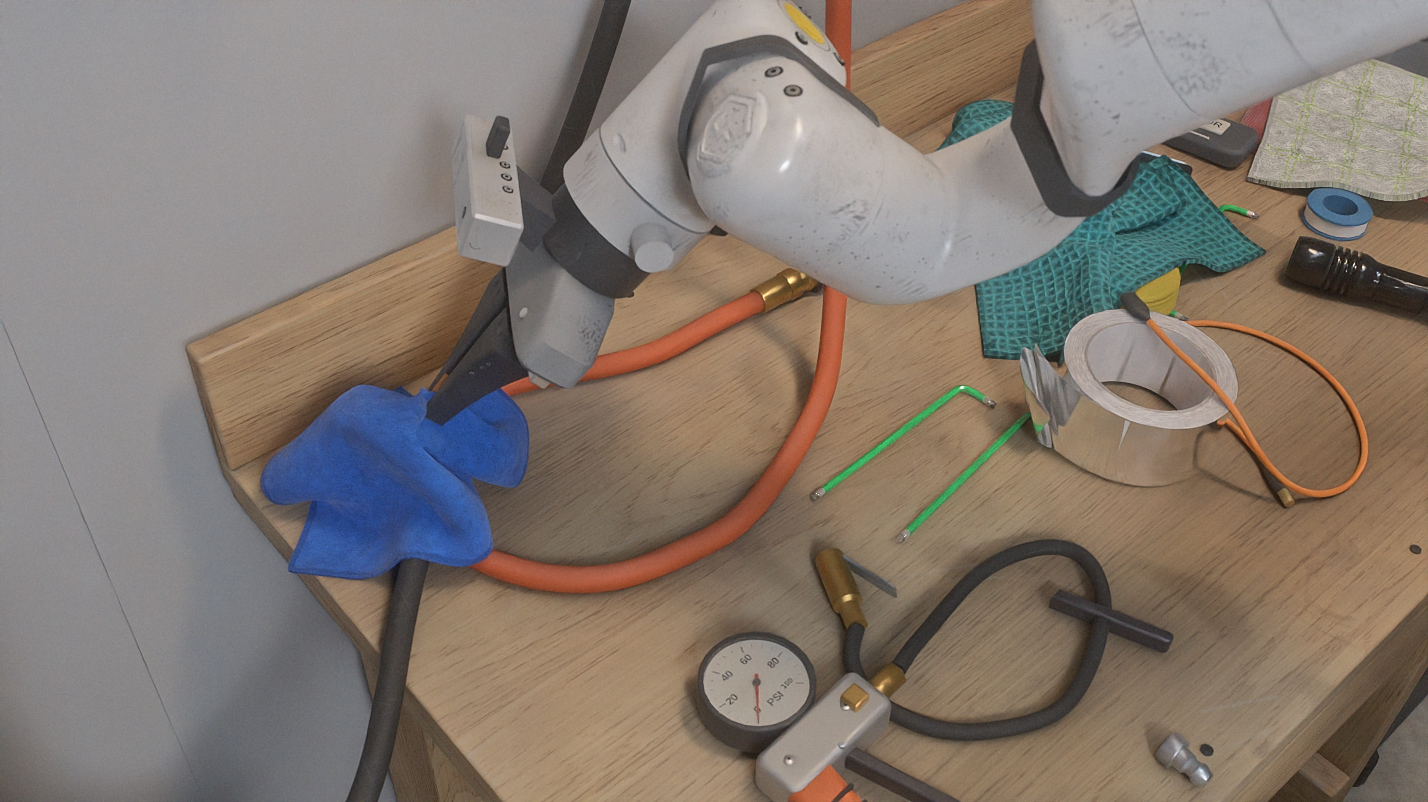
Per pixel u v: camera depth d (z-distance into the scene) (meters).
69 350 0.757
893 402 0.892
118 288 0.757
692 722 0.714
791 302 0.963
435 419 0.771
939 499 0.825
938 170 0.642
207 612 0.937
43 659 0.864
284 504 0.806
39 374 0.753
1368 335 0.951
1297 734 0.754
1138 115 0.503
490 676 0.732
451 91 0.837
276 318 0.800
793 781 0.661
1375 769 1.738
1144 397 0.901
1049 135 0.560
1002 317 0.950
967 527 0.816
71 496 0.812
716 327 0.923
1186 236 1.019
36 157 0.685
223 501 0.892
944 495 0.828
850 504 0.827
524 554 0.793
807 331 0.941
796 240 0.596
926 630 0.732
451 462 0.777
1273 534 0.817
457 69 0.831
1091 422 0.827
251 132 0.761
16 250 0.705
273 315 0.802
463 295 0.883
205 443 0.856
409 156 0.843
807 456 0.855
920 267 0.634
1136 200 1.026
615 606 0.768
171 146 0.733
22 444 0.771
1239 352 0.935
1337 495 0.841
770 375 0.908
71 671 0.885
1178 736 0.697
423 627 0.754
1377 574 0.796
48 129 0.682
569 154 0.839
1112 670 0.743
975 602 0.775
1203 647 0.756
